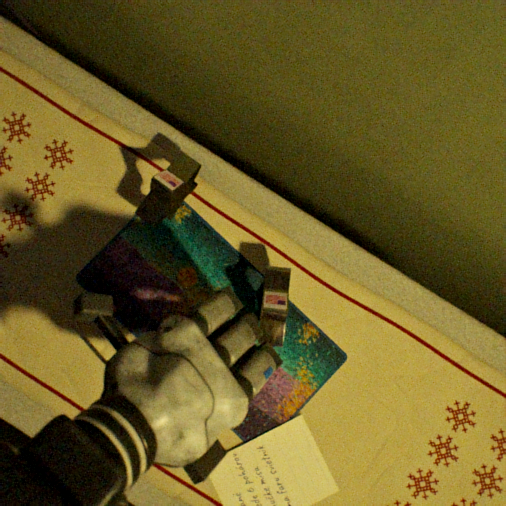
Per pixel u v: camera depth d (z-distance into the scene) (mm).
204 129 855
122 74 846
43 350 565
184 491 557
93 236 571
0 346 565
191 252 568
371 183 588
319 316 566
